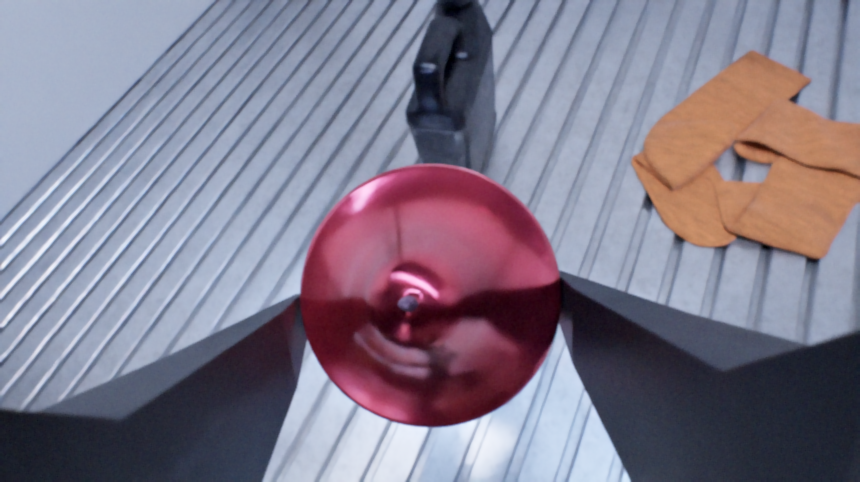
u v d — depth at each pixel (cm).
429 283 8.0
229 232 55.4
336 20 74.0
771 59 54.0
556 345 43.5
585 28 62.4
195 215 57.6
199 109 67.8
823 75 52.1
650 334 6.9
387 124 59.8
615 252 45.8
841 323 39.2
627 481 36.2
